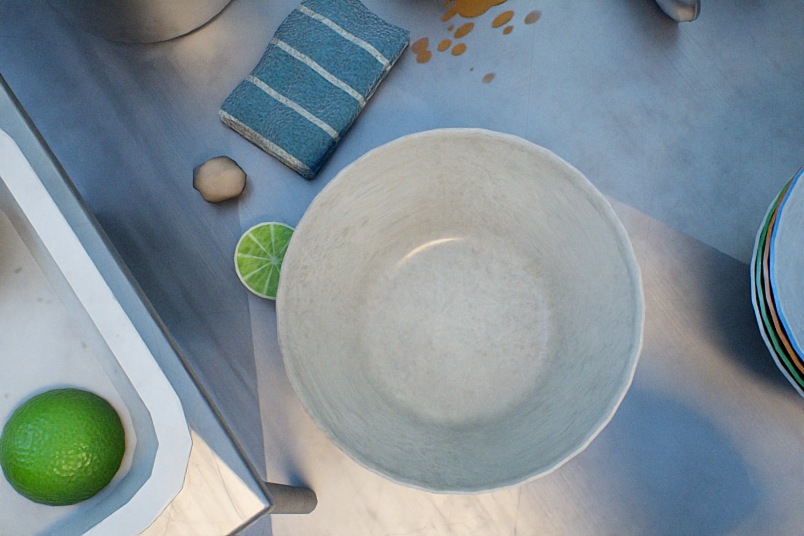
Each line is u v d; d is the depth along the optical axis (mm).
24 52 683
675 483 606
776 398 612
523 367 612
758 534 598
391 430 581
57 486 406
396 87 664
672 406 615
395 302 624
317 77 646
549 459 544
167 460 396
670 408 614
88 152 667
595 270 581
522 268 622
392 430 581
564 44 663
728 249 631
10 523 417
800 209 544
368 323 620
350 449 546
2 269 438
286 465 621
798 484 602
